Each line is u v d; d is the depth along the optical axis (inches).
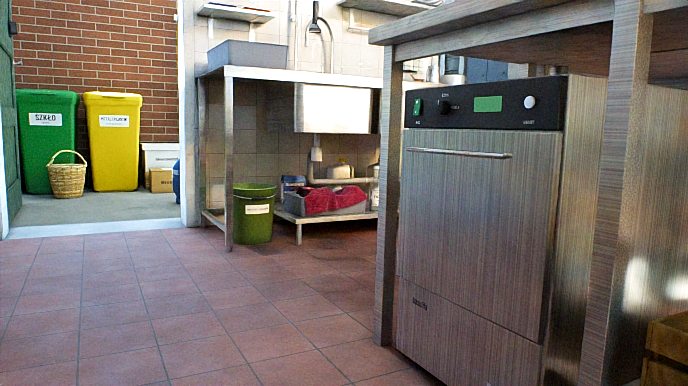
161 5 184.23
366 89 101.98
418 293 46.25
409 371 47.64
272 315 61.13
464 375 40.80
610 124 28.44
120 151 166.15
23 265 78.91
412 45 46.24
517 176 34.49
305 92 95.51
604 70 62.42
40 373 44.88
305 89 95.41
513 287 35.22
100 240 97.72
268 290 70.54
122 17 178.36
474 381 39.73
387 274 52.21
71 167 148.70
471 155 36.23
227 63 89.42
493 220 36.76
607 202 28.83
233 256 88.57
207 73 100.30
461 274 40.23
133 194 163.68
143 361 48.07
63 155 157.79
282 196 117.44
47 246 91.64
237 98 114.85
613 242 28.58
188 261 84.44
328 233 110.35
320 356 50.38
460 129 40.76
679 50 46.21
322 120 98.25
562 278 33.54
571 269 33.89
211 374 46.00
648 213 37.78
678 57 50.20
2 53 112.32
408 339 48.04
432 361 44.69
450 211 41.17
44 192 158.35
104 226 111.23
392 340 54.69
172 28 187.28
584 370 30.61
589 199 33.82
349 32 126.62
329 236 107.29
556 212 32.57
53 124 154.62
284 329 56.95
